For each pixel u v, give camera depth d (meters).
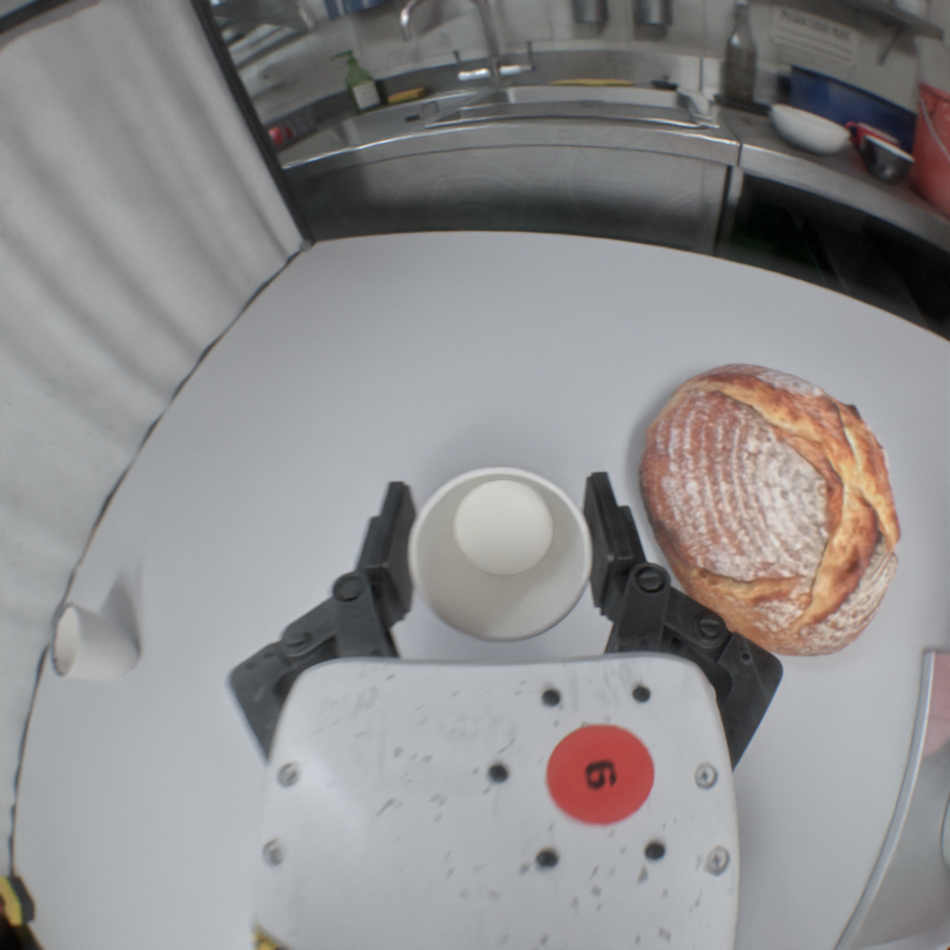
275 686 0.089
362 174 0.620
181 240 0.445
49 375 0.315
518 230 0.672
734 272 0.424
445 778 0.057
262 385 0.470
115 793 0.213
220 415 0.460
